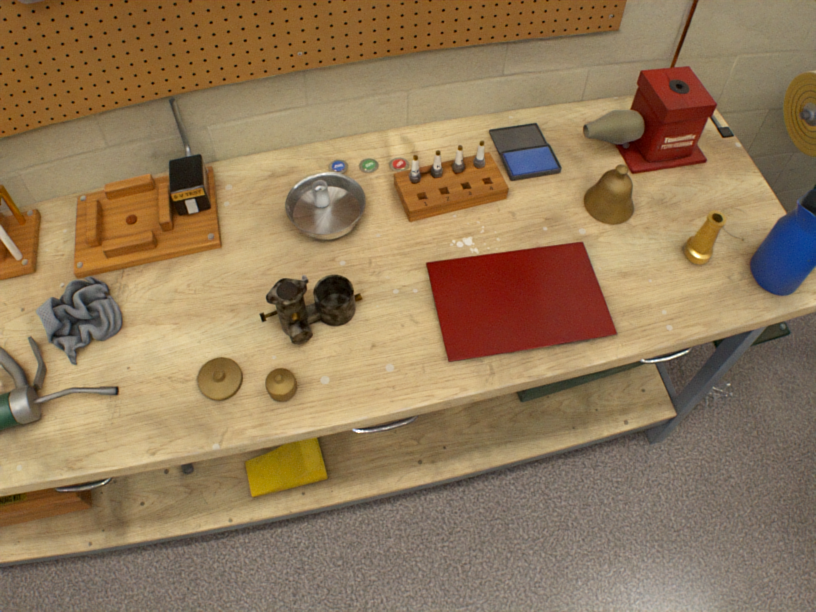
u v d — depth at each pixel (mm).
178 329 1152
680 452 1986
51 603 1714
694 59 1429
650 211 1301
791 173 1942
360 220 1279
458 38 1219
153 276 1210
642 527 1865
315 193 1246
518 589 1778
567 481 1943
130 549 1814
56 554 1568
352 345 1140
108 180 1324
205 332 1150
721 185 1344
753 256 1229
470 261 1214
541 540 1851
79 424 1054
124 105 1150
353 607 1751
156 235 1234
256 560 1814
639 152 1370
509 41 1281
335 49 1175
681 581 1777
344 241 1253
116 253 1197
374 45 1189
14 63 1002
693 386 1679
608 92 1467
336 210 1276
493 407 1805
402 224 1274
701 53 1416
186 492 1669
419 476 1704
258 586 1775
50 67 1033
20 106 1078
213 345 1137
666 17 1303
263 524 1869
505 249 1246
